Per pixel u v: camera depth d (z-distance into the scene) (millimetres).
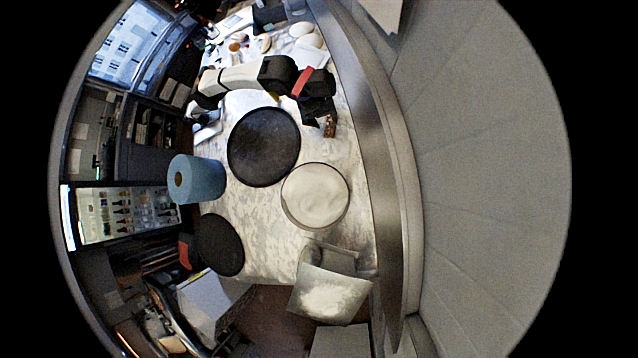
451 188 144
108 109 726
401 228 238
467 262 107
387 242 352
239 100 628
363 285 327
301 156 573
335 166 551
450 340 85
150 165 1266
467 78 70
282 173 586
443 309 135
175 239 1852
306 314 356
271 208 599
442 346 95
